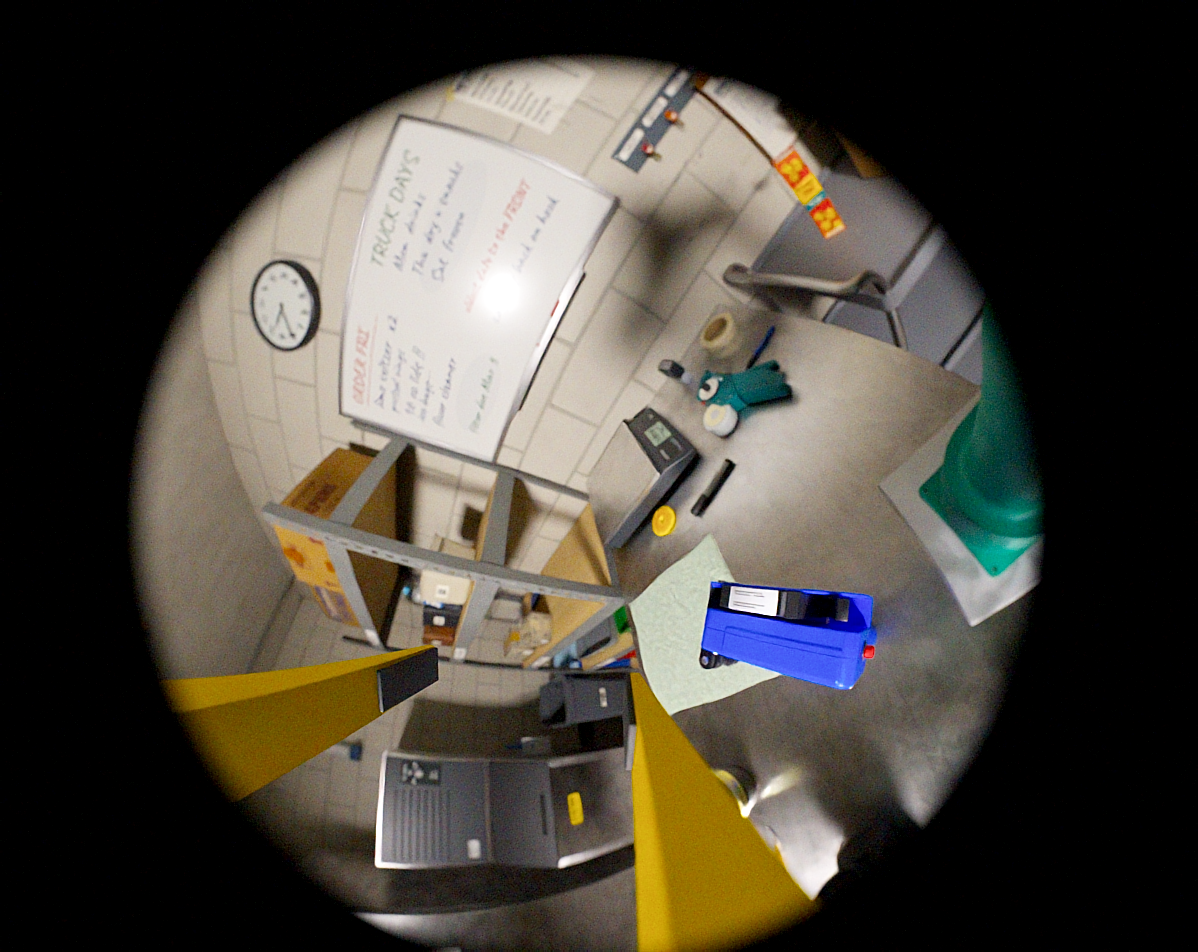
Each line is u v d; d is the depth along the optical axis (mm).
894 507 201
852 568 239
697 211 408
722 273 528
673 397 694
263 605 932
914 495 176
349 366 554
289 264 286
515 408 717
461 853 610
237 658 664
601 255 496
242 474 665
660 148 290
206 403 394
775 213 381
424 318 528
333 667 50
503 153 276
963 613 108
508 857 643
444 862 546
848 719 179
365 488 550
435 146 227
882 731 140
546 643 1073
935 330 269
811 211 255
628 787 1034
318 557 513
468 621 759
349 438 722
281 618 1119
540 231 430
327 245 316
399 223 340
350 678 51
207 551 516
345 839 578
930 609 143
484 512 961
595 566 883
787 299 567
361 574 691
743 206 383
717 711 340
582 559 985
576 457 941
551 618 1097
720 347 546
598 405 807
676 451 569
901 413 199
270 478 727
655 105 201
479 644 2032
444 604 812
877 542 217
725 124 218
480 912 376
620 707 1429
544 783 907
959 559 121
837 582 252
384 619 1062
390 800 650
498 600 1610
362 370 575
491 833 743
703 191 366
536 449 896
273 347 409
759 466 408
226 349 350
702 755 324
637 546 675
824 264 310
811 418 328
